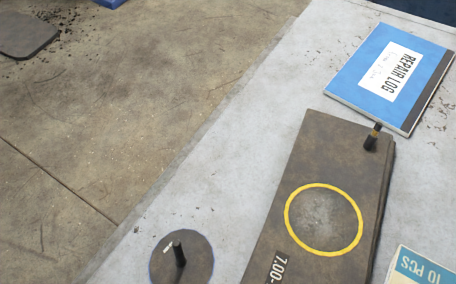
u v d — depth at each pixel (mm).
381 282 459
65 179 1646
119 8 2525
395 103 642
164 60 2158
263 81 698
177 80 2045
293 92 677
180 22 2401
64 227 1498
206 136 616
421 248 485
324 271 443
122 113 1895
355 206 497
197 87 2005
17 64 2166
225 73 2072
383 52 731
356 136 574
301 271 444
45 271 1385
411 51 731
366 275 439
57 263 1404
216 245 495
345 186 517
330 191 513
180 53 2196
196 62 2139
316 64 725
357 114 639
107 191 1601
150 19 2431
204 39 2278
